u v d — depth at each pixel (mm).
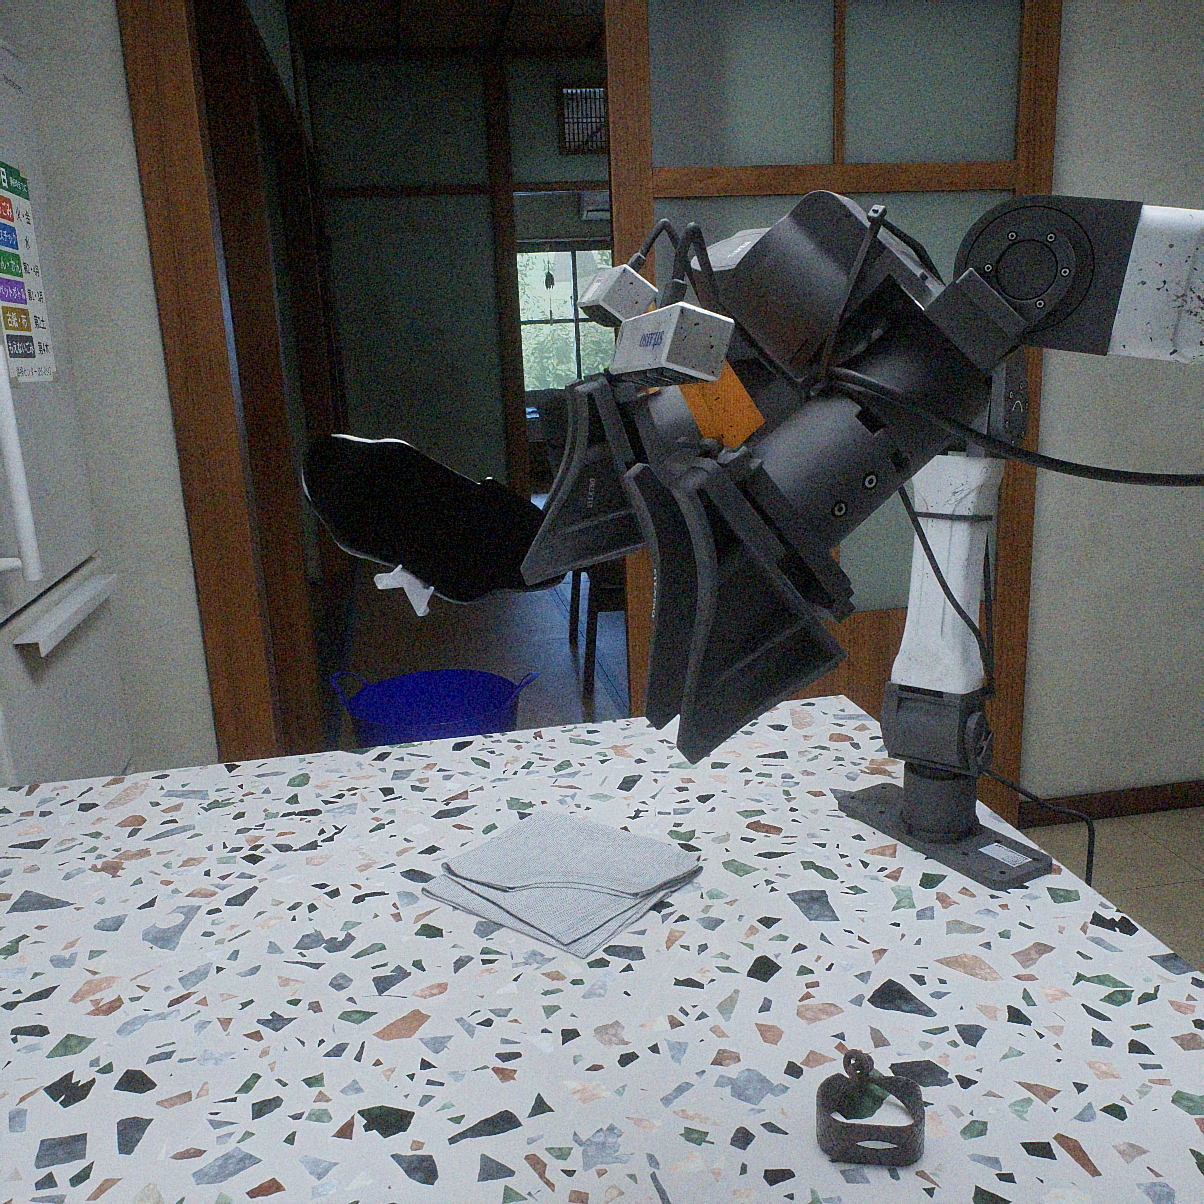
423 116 5729
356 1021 772
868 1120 657
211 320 2103
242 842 1051
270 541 3185
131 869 1007
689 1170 624
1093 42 2297
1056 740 2683
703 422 485
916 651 934
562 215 9750
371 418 6040
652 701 527
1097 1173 610
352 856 1014
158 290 2074
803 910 890
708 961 825
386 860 1003
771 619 469
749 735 1264
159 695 2268
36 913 936
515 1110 678
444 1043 744
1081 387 2476
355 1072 719
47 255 1848
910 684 940
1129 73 2326
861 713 1317
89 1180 636
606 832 1009
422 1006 785
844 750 1209
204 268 2079
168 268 2068
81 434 1954
